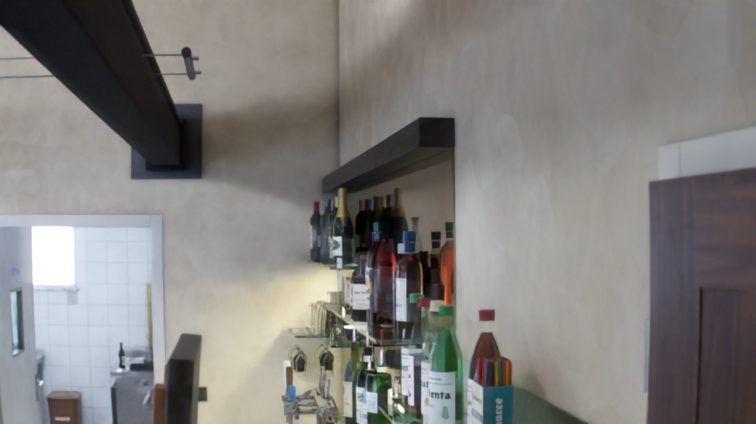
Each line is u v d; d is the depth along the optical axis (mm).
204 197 4624
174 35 4635
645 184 1217
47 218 4464
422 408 1915
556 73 1566
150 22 4616
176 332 4565
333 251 3612
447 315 1791
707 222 941
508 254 1857
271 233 4674
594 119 1399
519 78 1776
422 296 2183
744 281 859
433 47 2539
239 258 4640
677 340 1009
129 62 2225
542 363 1638
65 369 7713
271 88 4709
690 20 1069
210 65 4660
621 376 1285
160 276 4553
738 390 862
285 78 4724
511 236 1837
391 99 3213
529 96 1717
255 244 4657
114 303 7825
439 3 2457
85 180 4521
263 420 4618
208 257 4613
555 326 1574
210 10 4673
